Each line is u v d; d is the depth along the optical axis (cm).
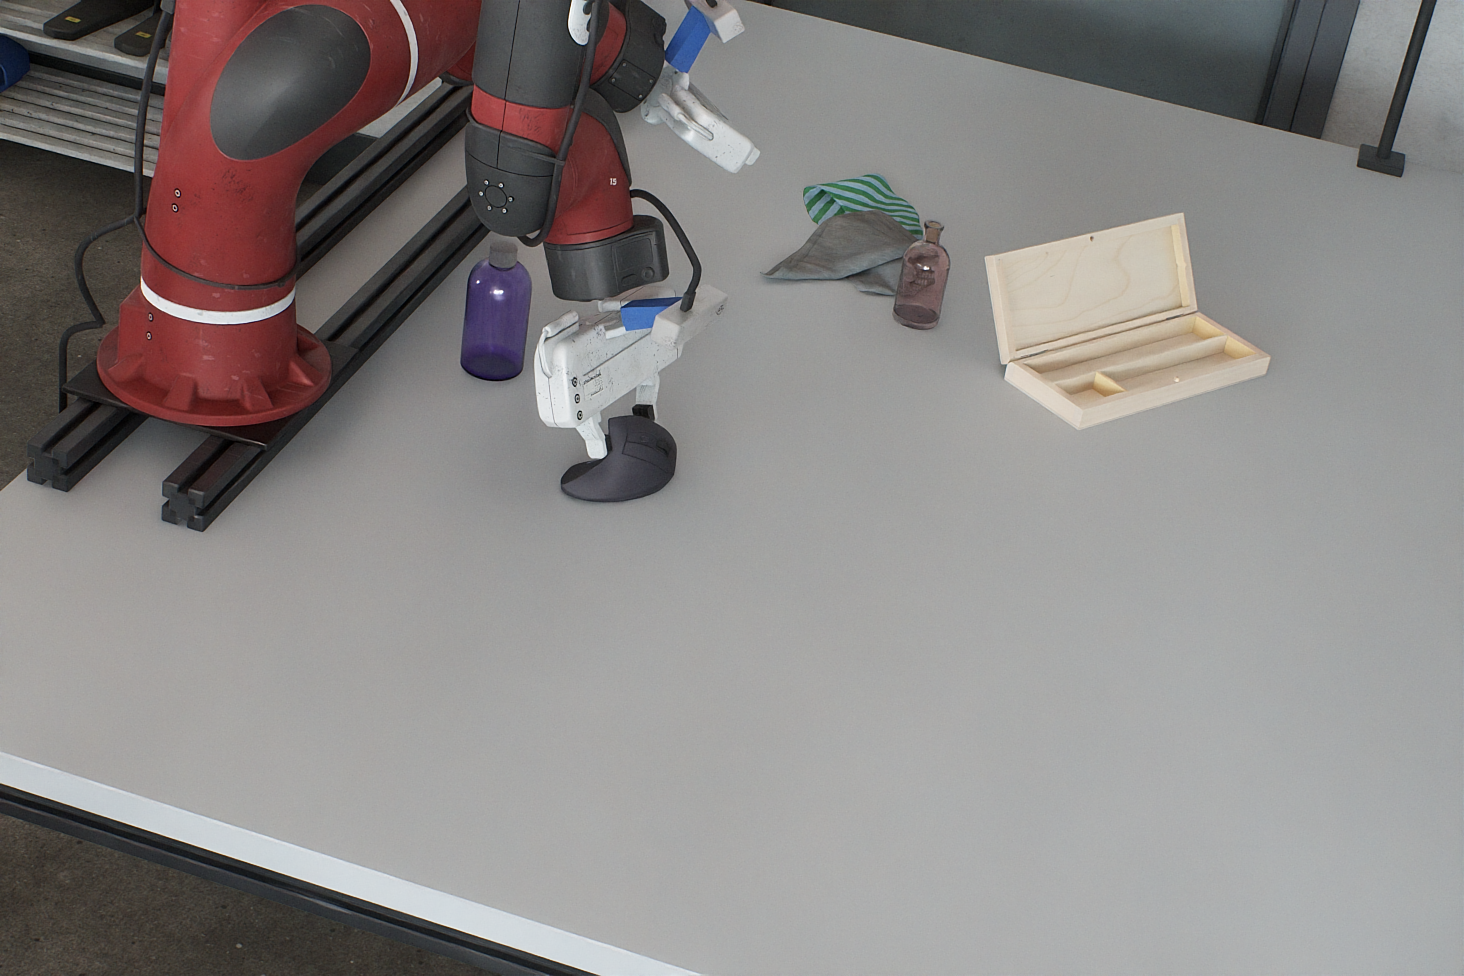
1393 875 187.6
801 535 217.7
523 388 233.3
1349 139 382.4
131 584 196.4
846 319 256.0
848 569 214.0
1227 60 401.0
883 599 210.7
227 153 198.2
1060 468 235.1
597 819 179.5
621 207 209.6
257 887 176.4
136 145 207.6
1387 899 185.0
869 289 261.6
